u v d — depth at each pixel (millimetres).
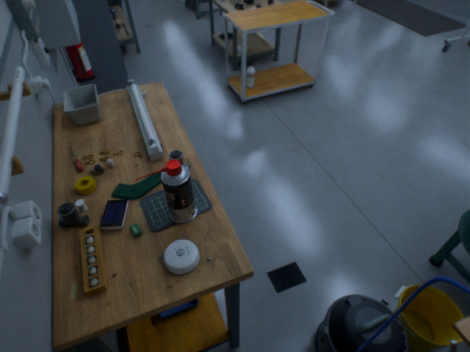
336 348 1288
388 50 3863
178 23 4732
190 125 2936
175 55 3977
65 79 2319
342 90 3264
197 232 1075
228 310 1217
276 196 2296
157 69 3732
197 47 4119
